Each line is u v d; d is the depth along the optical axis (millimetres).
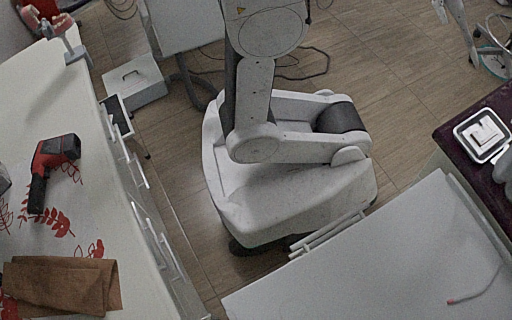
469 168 569
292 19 630
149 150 1676
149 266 551
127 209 604
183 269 1282
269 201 1117
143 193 1300
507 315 472
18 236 576
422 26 2068
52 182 635
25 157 670
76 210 603
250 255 1376
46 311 502
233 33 626
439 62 1902
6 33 1461
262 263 1387
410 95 1780
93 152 667
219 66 1928
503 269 516
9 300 509
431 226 572
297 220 1141
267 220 1086
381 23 2079
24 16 630
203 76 1897
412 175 1548
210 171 1242
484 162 573
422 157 1591
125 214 599
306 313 514
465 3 2225
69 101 741
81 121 709
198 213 1506
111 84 1754
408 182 1531
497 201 533
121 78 1770
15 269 519
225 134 1001
